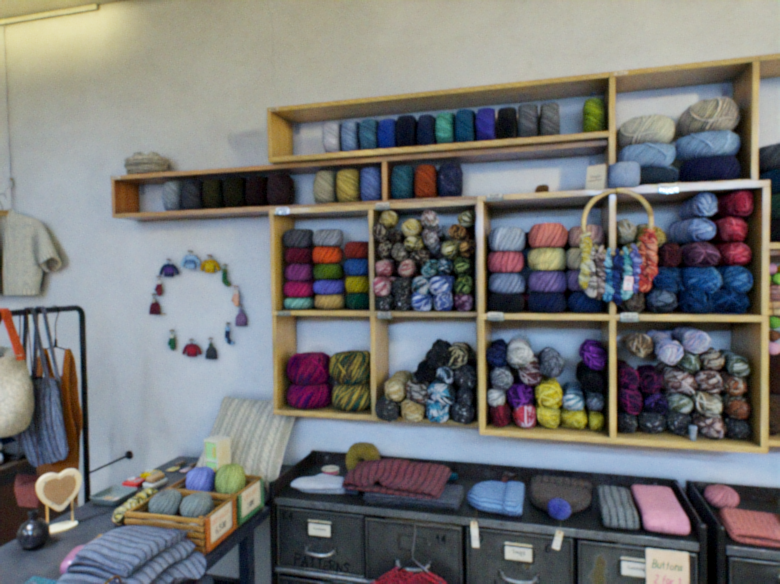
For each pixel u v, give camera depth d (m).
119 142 2.680
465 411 2.005
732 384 1.795
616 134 2.085
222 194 2.412
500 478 2.235
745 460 2.010
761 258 1.717
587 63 2.104
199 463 2.345
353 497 2.067
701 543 1.692
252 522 1.925
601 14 2.085
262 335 2.512
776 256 1.961
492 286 1.978
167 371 2.653
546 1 2.136
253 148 2.490
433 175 2.148
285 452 2.501
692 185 1.755
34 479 2.190
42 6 2.691
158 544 1.547
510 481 2.202
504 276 1.956
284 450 2.321
